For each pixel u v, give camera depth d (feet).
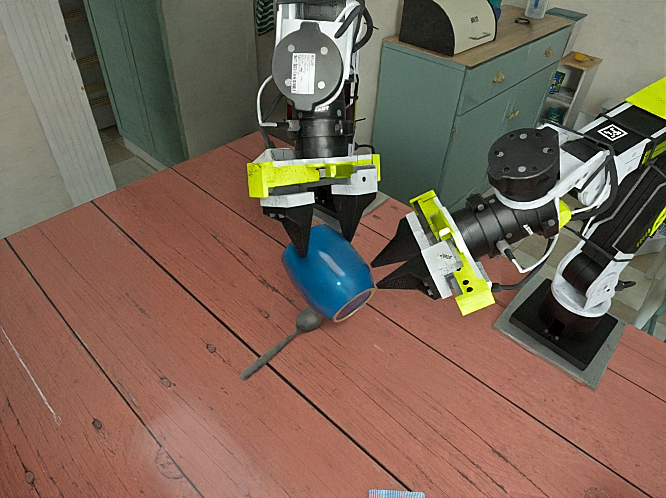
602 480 1.856
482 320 2.532
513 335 2.411
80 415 1.976
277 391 2.130
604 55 9.297
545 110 10.647
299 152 1.476
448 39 5.223
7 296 2.490
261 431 1.972
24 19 2.784
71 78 3.198
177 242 2.924
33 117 3.172
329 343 2.362
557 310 2.304
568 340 2.338
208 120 7.104
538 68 7.033
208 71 6.661
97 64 8.678
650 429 2.044
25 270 2.657
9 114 3.041
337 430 1.994
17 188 3.322
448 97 5.506
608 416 2.093
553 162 1.221
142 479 1.783
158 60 6.290
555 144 1.250
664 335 5.809
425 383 2.201
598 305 2.259
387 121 6.361
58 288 2.560
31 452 1.832
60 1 7.649
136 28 6.300
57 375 2.125
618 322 2.513
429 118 5.848
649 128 1.462
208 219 3.127
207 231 3.025
